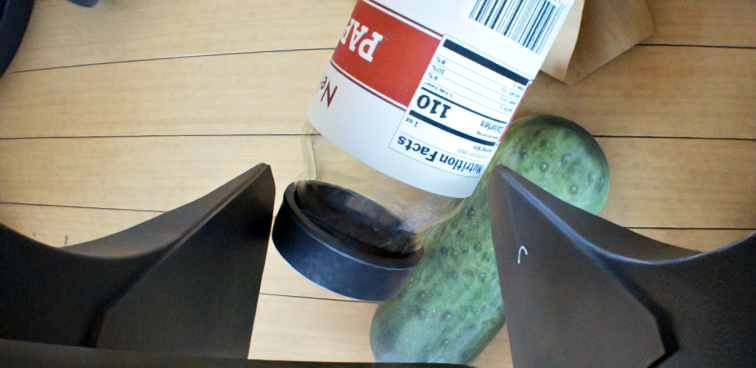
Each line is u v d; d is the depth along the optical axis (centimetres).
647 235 26.5
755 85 24.5
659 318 6.2
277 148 30.4
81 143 33.5
